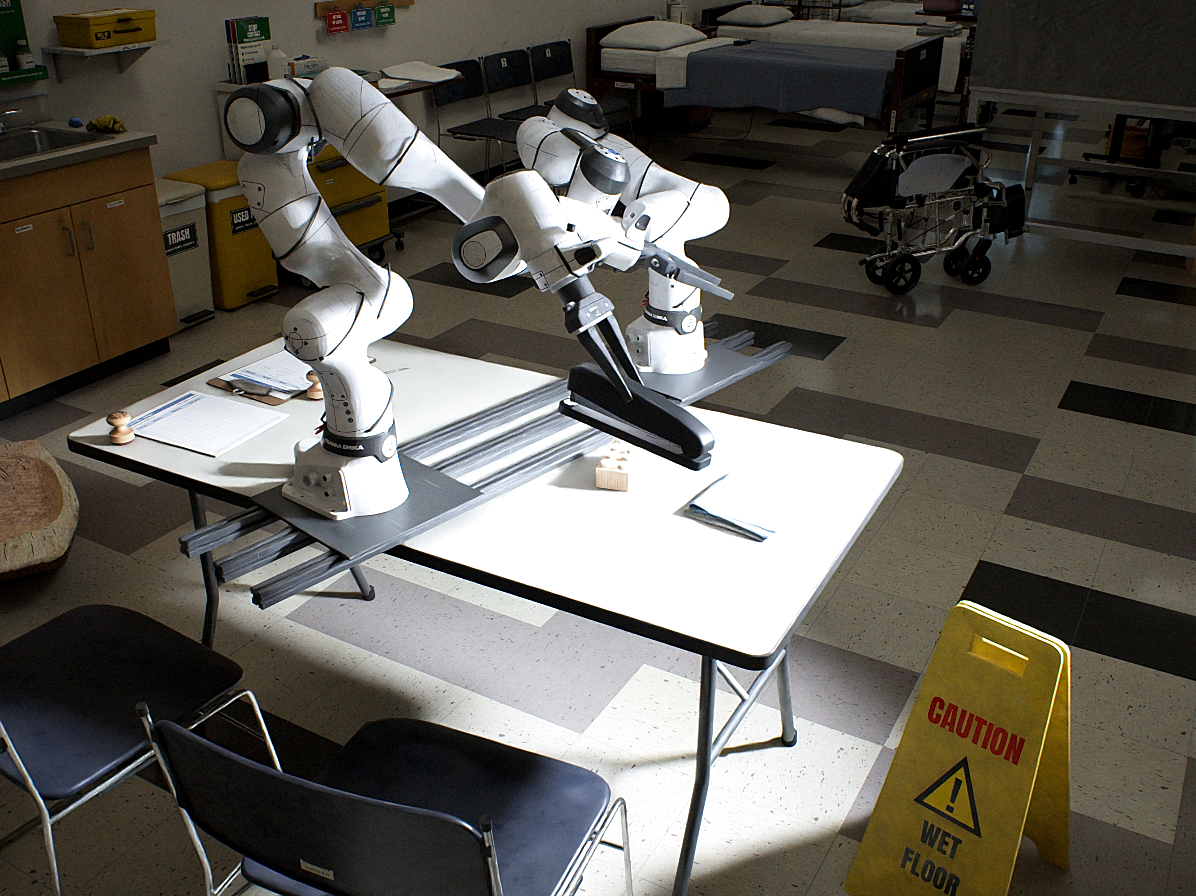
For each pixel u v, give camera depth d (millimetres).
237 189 4983
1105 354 4712
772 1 10036
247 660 2851
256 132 1687
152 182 4364
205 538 1895
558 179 2351
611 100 7556
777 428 2341
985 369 4562
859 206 5141
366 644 2913
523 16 7250
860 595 3116
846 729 2622
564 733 2610
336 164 5261
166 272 4519
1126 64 5165
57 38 4517
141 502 3575
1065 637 2940
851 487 2114
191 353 4705
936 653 2034
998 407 4232
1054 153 8244
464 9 6718
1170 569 3231
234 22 5059
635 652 2885
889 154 5073
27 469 3423
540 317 5093
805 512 2024
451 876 1367
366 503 1940
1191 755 2536
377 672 2810
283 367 2619
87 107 4706
